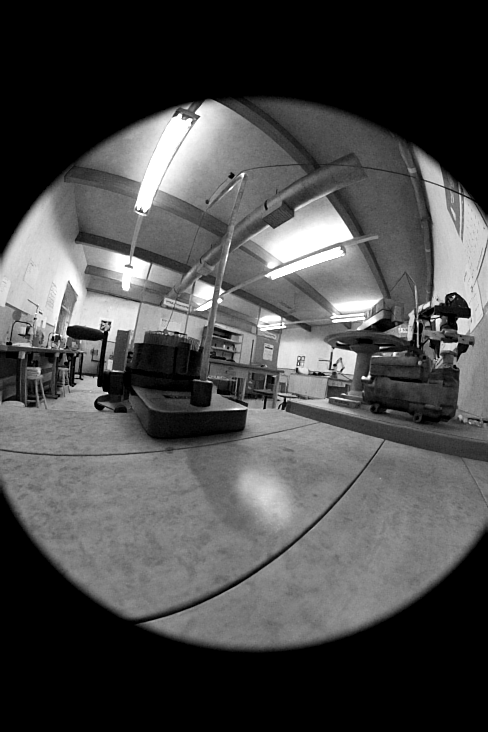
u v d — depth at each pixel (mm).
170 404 184
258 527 72
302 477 125
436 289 1690
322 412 362
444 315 387
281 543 63
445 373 237
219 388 4715
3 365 901
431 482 103
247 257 3289
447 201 402
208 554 52
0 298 651
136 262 3515
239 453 156
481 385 441
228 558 52
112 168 1009
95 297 4287
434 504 74
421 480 109
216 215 2182
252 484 110
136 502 71
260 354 5609
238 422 214
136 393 213
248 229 1885
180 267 3622
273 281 4167
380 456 169
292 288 4383
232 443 177
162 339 286
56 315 2317
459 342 370
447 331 399
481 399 426
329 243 2491
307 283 3959
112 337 4846
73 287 2743
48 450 77
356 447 197
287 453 168
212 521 72
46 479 54
